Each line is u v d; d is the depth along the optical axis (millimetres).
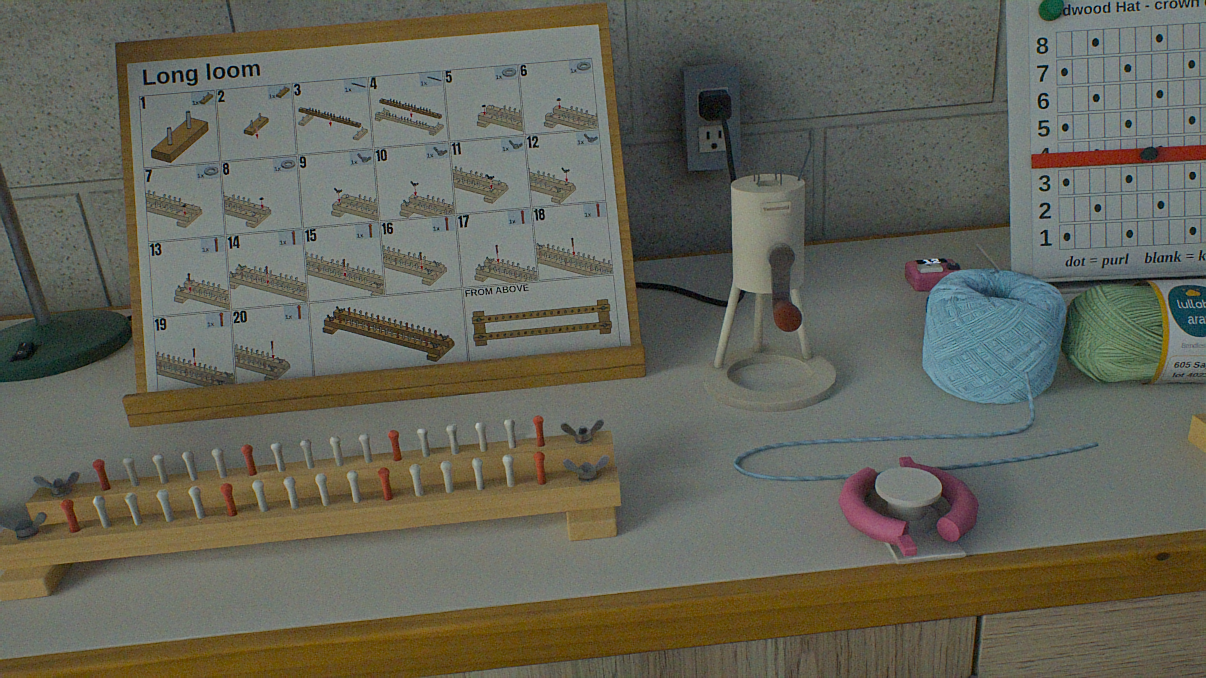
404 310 859
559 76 881
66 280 1102
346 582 610
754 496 666
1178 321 728
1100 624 641
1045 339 731
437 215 867
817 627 586
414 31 880
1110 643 648
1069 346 767
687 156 1049
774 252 727
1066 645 646
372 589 602
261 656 563
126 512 672
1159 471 658
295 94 872
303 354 853
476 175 871
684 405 793
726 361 845
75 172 1055
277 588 610
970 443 708
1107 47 943
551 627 571
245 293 856
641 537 632
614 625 574
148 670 561
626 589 584
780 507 651
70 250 1089
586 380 842
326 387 826
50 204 1067
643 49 1050
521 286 864
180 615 592
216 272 856
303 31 877
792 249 751
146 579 628
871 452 707
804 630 586
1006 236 1112
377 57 877
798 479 677
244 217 861
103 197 1069
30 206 1066
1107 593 592
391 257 863
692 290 1028
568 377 840
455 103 876
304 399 829
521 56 881
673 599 573
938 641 636
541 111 878
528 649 576
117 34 1004
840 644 631
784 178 763
